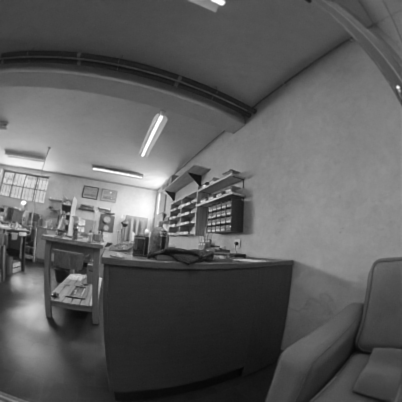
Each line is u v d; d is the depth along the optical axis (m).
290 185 1.271
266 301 0.984
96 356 0.891
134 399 0.568
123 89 1.430
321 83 0.978
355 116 0.761
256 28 0.866
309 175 1.116
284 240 1.252
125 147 2.914
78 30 0.812
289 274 1.106
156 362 0.656
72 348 0.884
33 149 2.766
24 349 0.611
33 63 0.945
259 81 1.409
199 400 0.622
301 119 1.191
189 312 0.774
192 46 1.116
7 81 0.910
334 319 0.501
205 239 2.240
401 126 0.473
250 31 0.905
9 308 0.982
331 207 0.934
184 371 0.699
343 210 0.852
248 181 1.748
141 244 0.848
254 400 0.587
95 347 1.001
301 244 1.107
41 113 1.779
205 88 1.483
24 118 1.783
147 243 0.863
